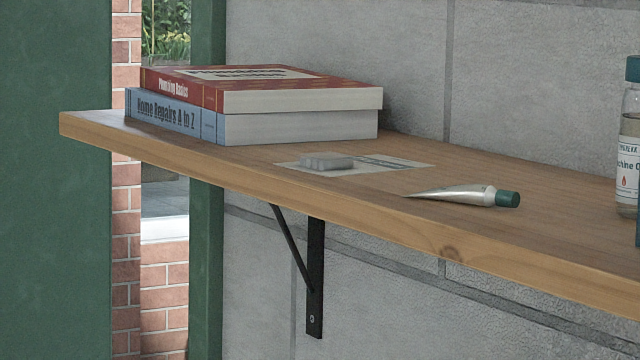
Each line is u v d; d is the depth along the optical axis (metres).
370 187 0.976
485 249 0.828
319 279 1.362
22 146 2.422
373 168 1.049
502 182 1.007
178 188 9.747
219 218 1.516
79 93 2.458
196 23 1.504
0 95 2.392
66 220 2.478
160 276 5.116
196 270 1.538
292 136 1.168
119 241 4.800
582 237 0.831
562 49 1.071
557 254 0.785
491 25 1.137
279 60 1.406
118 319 4.838
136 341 4.881
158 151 1.166
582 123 1.058
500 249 0.817
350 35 1.301
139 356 4.894
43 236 2.462
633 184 0.879
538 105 1.097
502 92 1.131
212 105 1.157
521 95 1.113
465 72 1.168
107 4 2.460
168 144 1.152
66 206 2.475
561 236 0.832
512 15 1.116
